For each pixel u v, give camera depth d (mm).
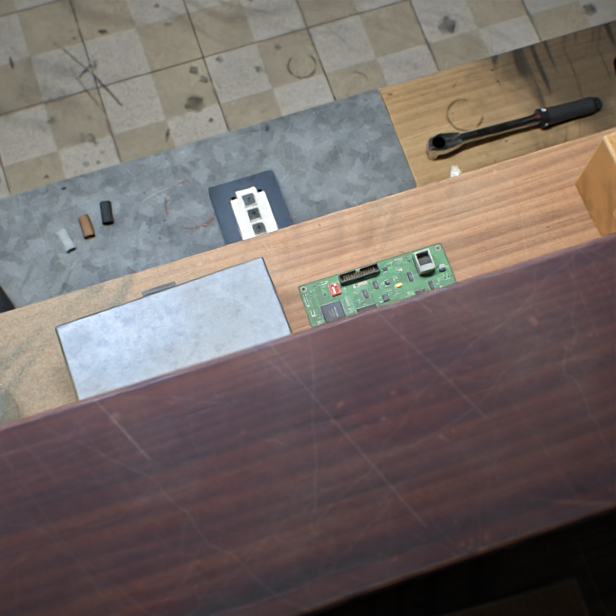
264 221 1851
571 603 739
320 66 3034
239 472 565
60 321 1057
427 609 862
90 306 1061
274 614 543
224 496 561
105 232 1918
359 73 3028
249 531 556
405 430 572
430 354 585
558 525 558
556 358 585
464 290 596
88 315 987
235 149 1968
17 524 556
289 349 585
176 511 558
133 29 3065
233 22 3074
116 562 551
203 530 556
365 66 3035
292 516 558
